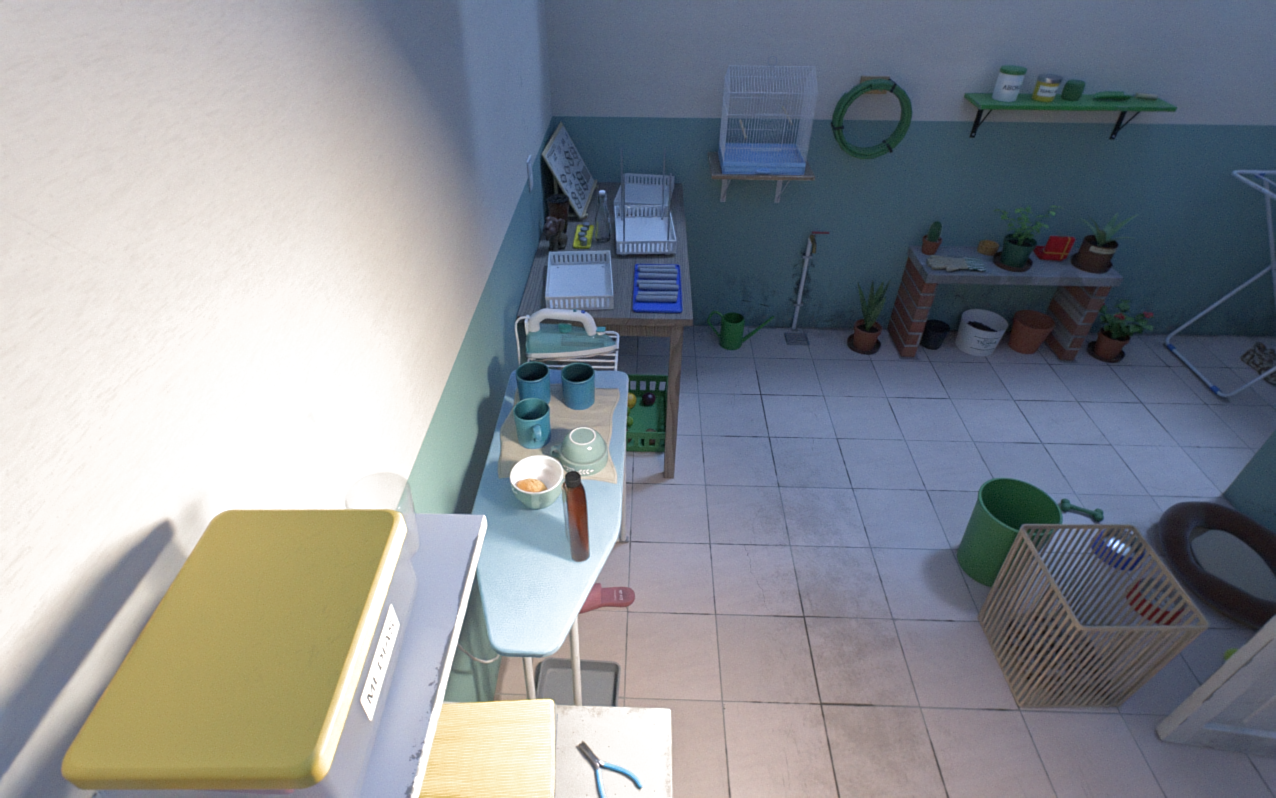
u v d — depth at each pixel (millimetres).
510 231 2144
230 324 710
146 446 593
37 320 484
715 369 3362
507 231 2098
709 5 2715
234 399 719
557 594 1340
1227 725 1881
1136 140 2995
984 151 3046
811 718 2003
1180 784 1864
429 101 1332
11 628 470
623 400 1817
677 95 2935
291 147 823
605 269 2506
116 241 555
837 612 2284
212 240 677
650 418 3061
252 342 750
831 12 2717
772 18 2737
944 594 2341
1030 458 2872
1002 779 1872
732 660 2146
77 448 521
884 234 3313
